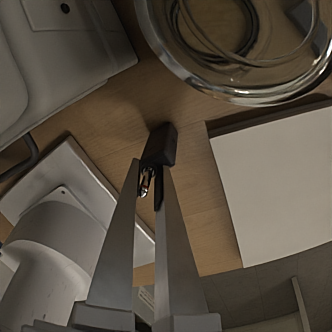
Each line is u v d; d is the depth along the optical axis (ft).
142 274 1.213
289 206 0.820
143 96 0.714
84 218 0.880
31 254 0.717
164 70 0.666
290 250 0.956
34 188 0.883
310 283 5.373
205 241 1.034
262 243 0.934
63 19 0.253
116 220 0.420
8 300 0.544
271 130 0.672
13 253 0.760
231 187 0.792
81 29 0.305
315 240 0.918
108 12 0.454
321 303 6.216
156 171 0.592
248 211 0.843
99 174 0.857
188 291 0.365
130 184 0.498
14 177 0.929
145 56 0.645
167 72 0.669
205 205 0.923
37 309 0.562
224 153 0.727
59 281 0.694
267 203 0.818
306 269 4.978
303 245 0.937
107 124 0.772
